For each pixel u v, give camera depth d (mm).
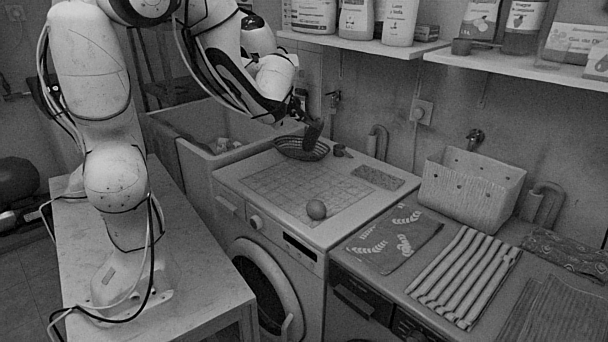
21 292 1904
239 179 1287
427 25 1092
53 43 558
